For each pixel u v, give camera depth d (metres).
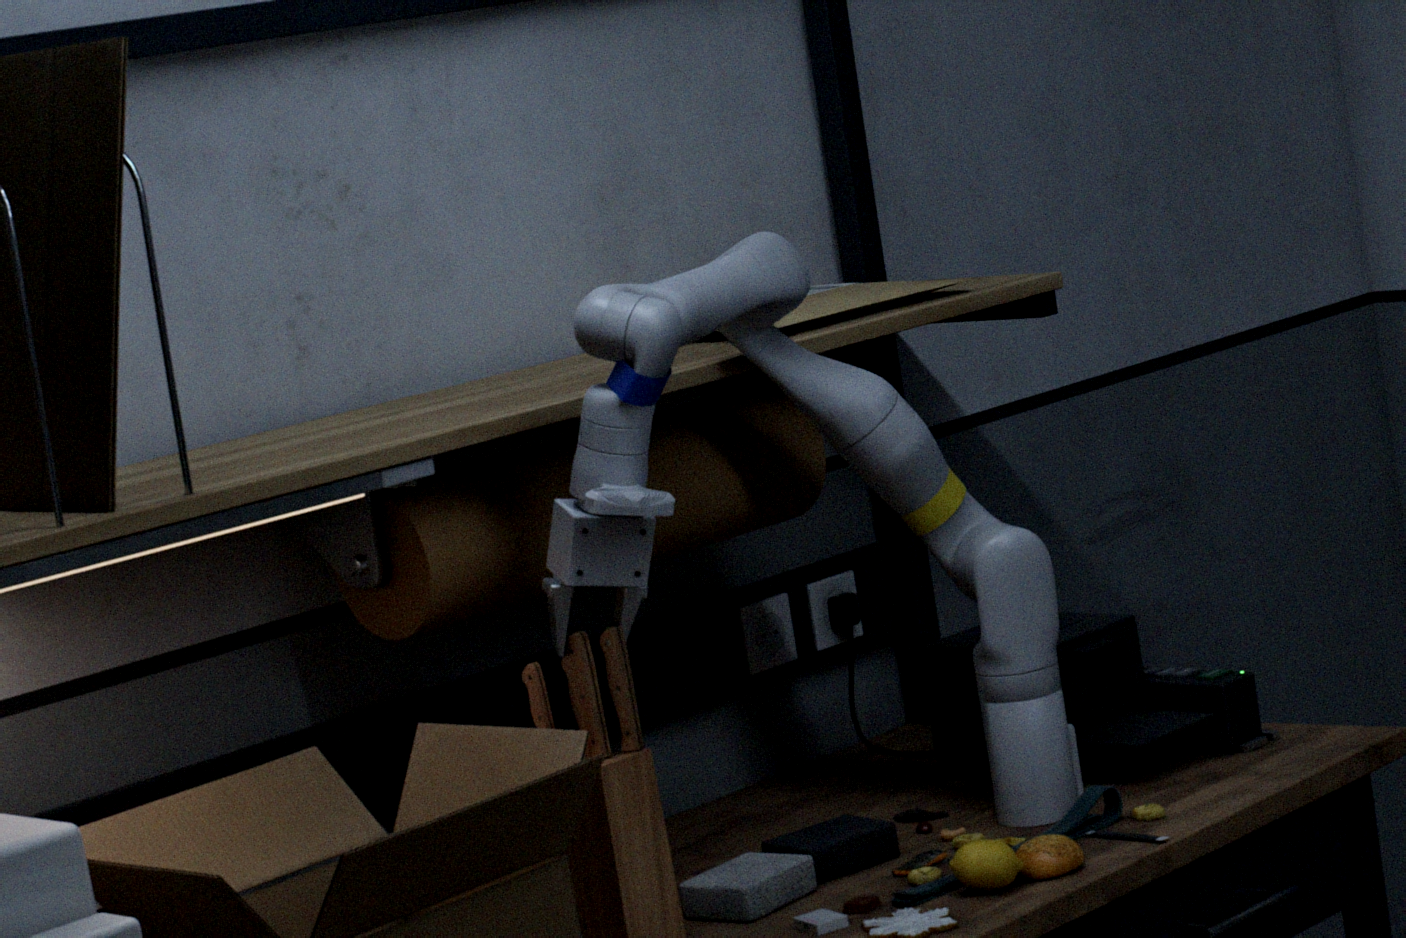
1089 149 4.739
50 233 3.182
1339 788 3.835
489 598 3.522
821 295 3.974
